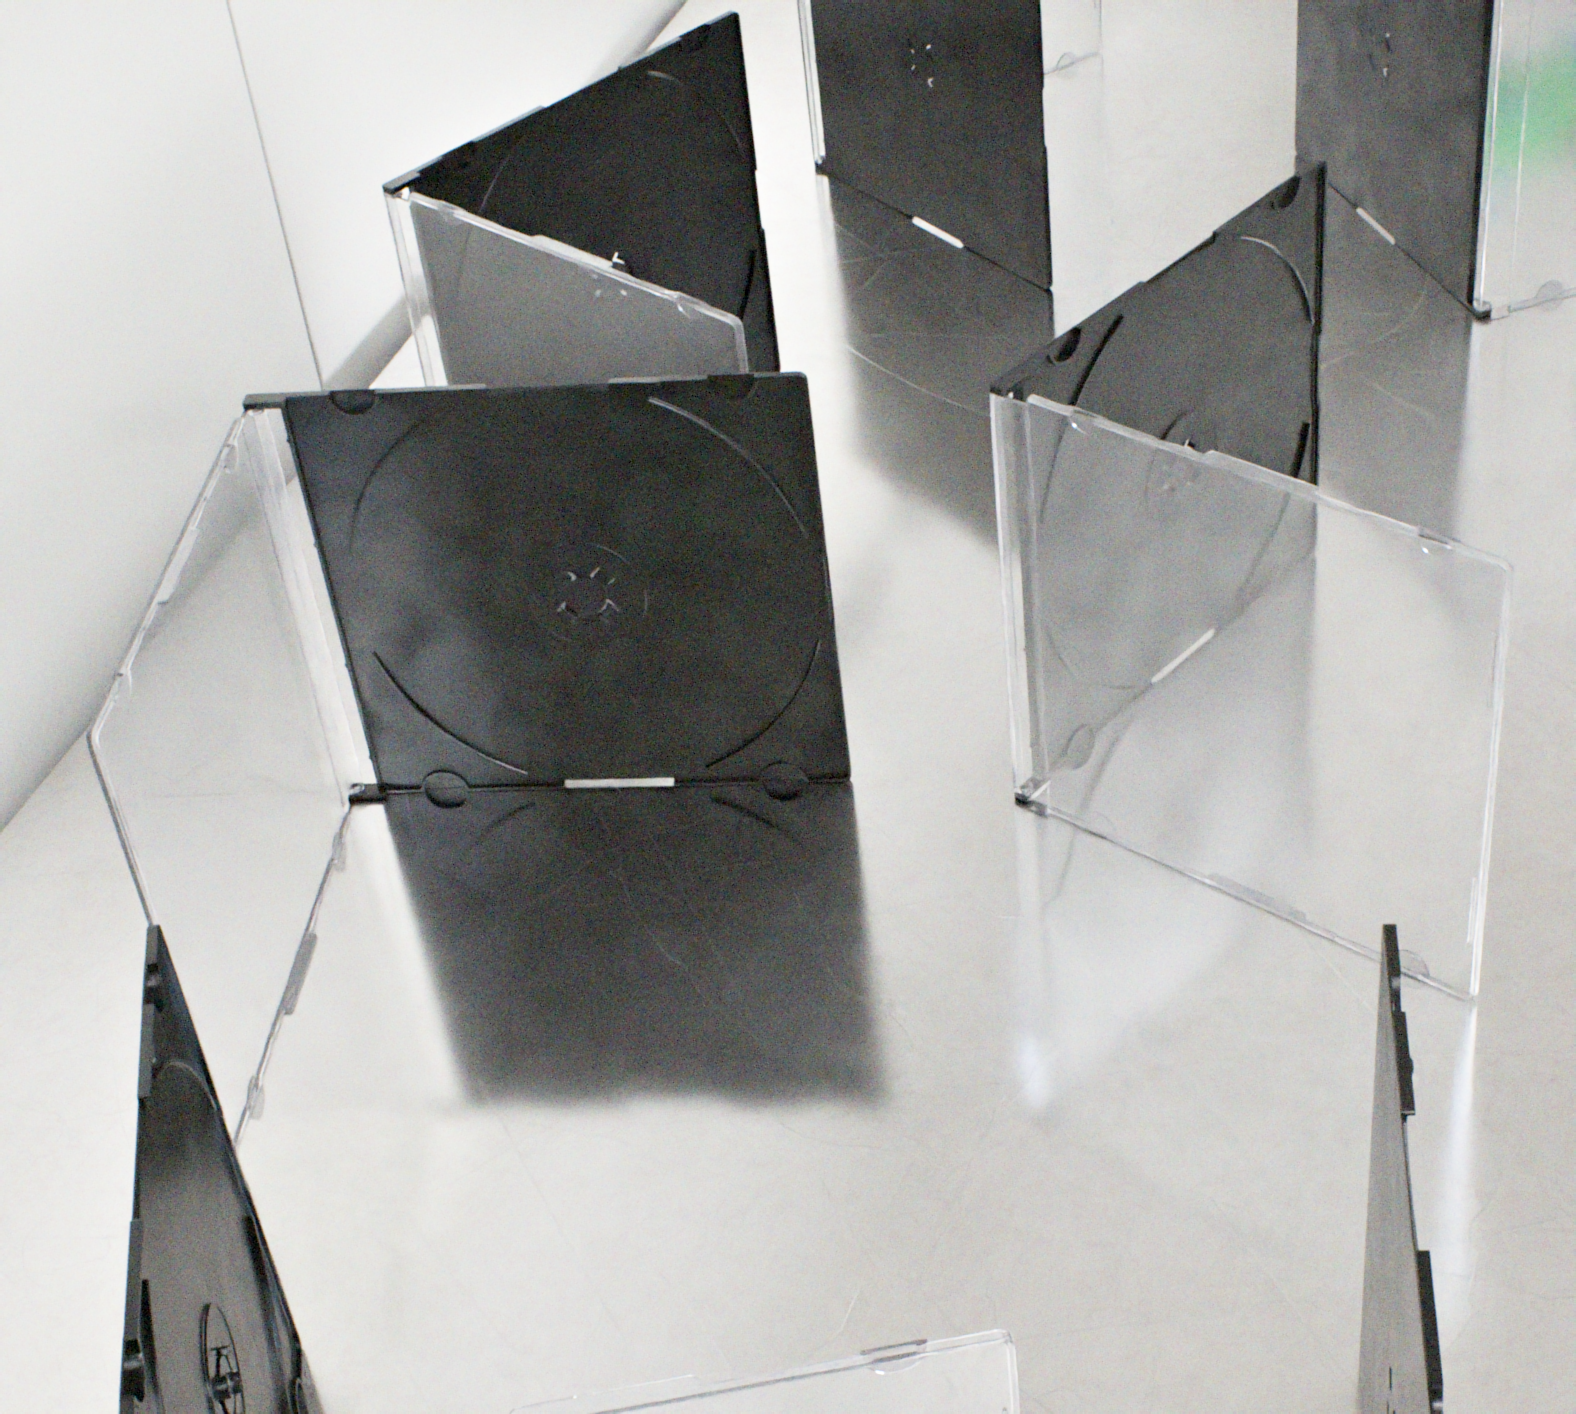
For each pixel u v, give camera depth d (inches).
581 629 28.18
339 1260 24.55
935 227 38.63
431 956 27.64
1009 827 28.39
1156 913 27.15
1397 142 36.32
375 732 29.29
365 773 30.10
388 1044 26.69
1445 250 35.85
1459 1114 24.70
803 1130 25.28
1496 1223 23.67
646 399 26.33
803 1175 24.85
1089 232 38.24
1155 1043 25.75
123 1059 26.87
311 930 28.12
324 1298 24.22
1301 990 26.12
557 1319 23.79
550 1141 25.47
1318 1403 22.37
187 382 32.90
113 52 30.53
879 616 31.52
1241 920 26.96
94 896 28.86
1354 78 37.02
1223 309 28.13
